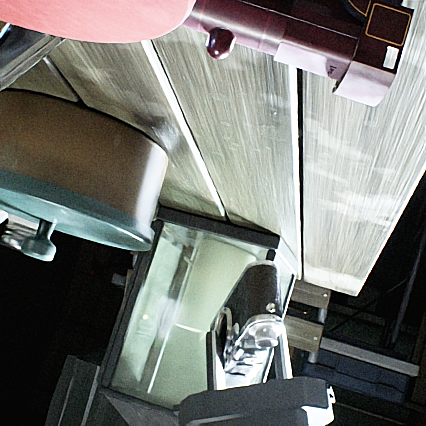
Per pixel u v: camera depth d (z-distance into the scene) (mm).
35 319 6280
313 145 491
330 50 262
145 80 470
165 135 577
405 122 406
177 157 631
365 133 440
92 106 562
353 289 1032
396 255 4510
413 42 319
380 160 478
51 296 6491
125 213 570
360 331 5873
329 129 452
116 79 485
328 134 461
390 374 2393
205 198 755
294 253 904
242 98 448
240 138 526
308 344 1543
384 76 258
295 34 262
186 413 621
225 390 619
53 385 7071
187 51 405
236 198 713
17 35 344
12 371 6106
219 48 266
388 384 2387
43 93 568
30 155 552
